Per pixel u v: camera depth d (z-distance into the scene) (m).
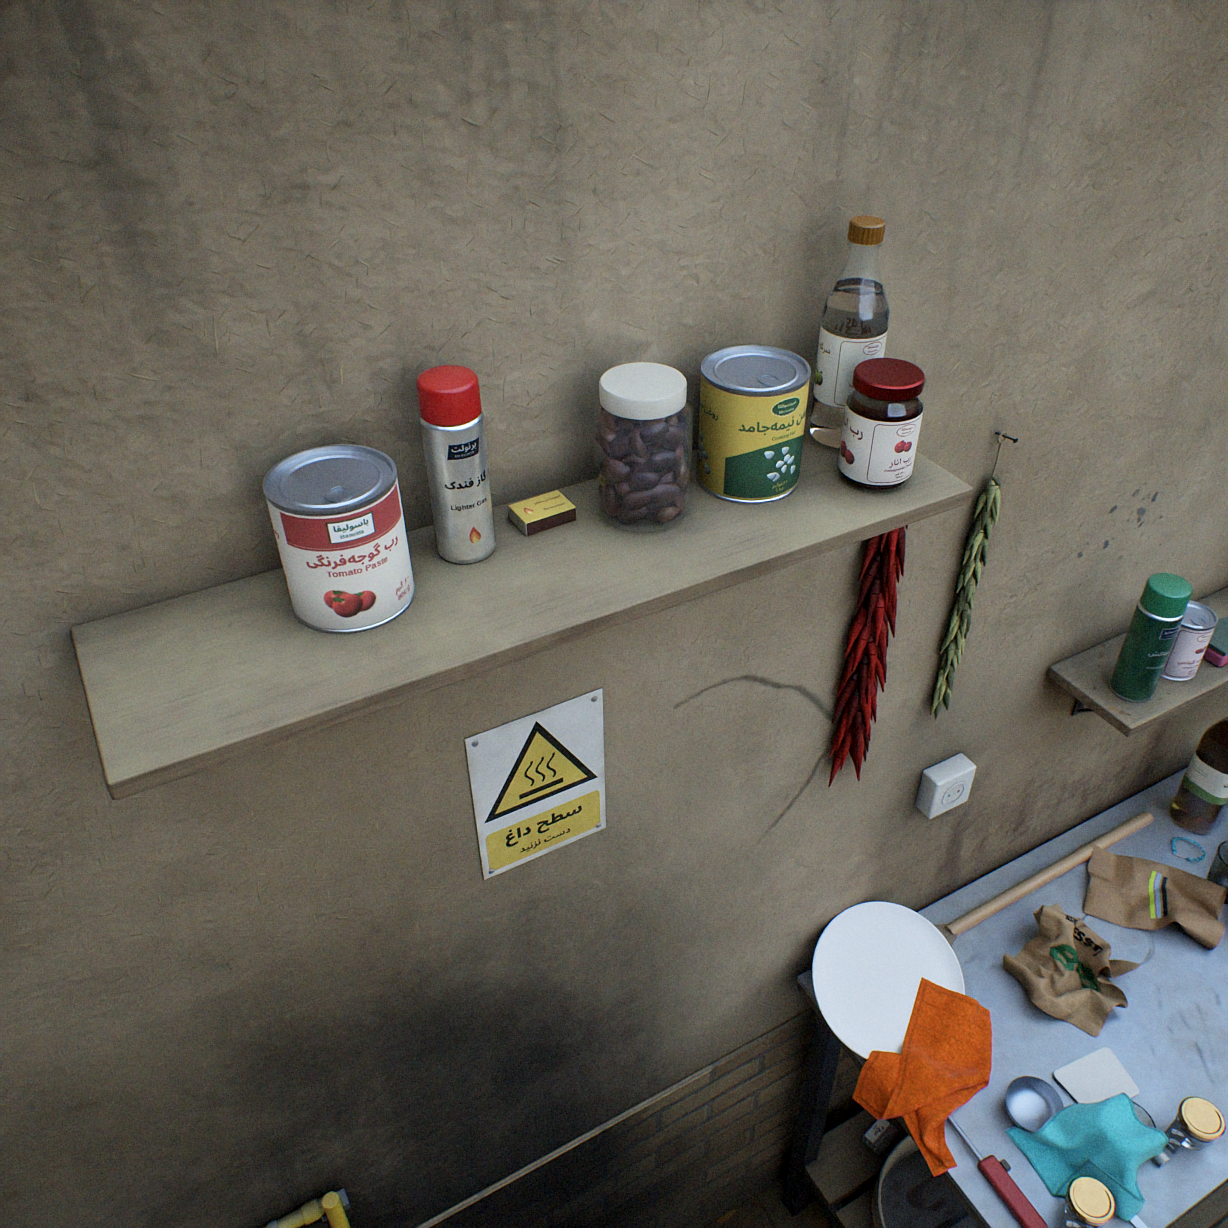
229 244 0.778
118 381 0.791
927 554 1.416
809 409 1.163
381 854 1.202
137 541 0.864
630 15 0.835
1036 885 2.016
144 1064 1.193
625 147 0.892
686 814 1.461
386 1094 1.461
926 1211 2.137
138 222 0.741
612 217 0.921
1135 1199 1.549
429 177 0.824
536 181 0.869
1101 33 1.084
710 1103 2.012
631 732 1.307
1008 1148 1.648
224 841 1.078
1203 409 1.566
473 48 0.790
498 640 0.861
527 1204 1.856
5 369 0.749
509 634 0.867
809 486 1.051
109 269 0.748
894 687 1.552
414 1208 1.667
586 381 0.998
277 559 0.936
